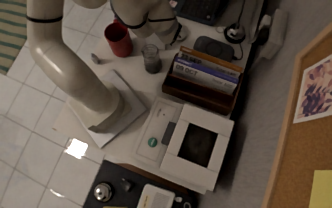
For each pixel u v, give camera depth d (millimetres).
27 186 1278
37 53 397
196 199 877
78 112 571
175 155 477
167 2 481
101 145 618
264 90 515
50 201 1253
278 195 254
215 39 741
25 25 1660
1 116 1422
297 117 269
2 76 1521
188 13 756
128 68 706
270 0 831
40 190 1273
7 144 1360
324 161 192
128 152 622
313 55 292
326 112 213
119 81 680
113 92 588
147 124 524
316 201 170
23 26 1658
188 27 756
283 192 246
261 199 317
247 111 604
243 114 637
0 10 1729
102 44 735
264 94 504
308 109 251
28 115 1425
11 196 1254
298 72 322
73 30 1640
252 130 495
